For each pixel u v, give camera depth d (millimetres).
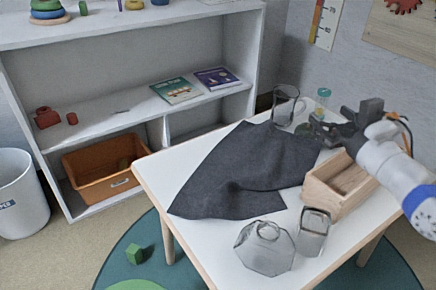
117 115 1251
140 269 1159
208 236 694
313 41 1699
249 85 1511
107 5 1140
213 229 709
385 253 1266
